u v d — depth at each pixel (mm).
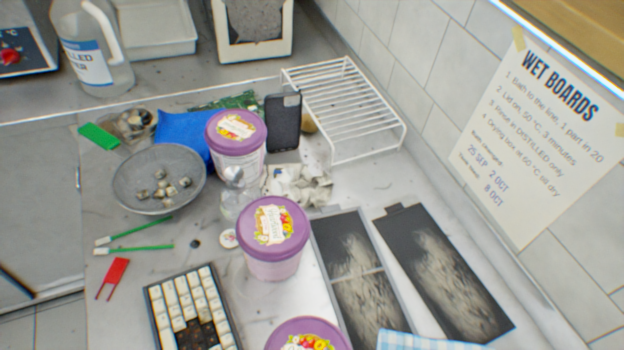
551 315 589
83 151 782
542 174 547
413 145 827
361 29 922
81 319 1433
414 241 704
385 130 893
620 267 476
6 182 975
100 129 732
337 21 1030
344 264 663
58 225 1155
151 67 975
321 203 734
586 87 459
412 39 748
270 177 764
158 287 586
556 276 570
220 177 763
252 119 719
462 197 717
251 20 923
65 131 903
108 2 1097
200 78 962
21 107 849
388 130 894
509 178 606
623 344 498
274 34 972
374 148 852
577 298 545
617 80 235
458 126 688
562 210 531
